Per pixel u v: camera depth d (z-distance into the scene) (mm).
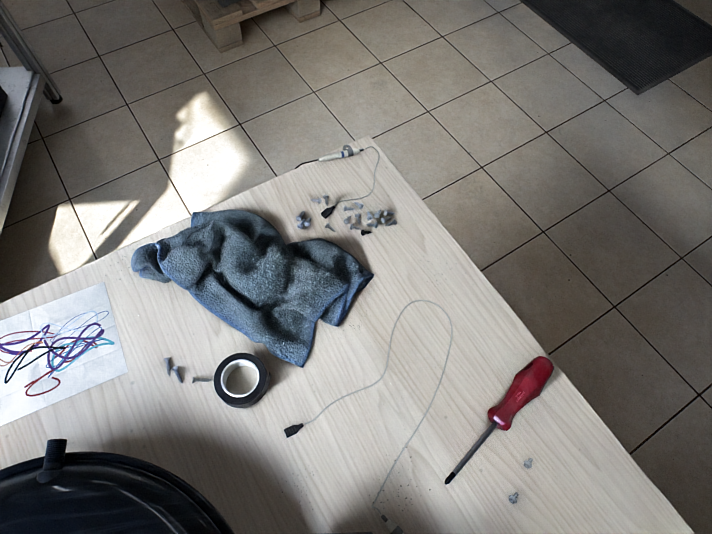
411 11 2082
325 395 561
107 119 1750
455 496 514
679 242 1556
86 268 632
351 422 548
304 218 676
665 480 1219
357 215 671
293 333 594
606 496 517
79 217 1549
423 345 593
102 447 529
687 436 1271
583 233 1564
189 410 550
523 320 1417
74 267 1464
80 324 594
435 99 1834
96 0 2070
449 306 618
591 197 1634
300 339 588
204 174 1642
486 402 562
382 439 540
